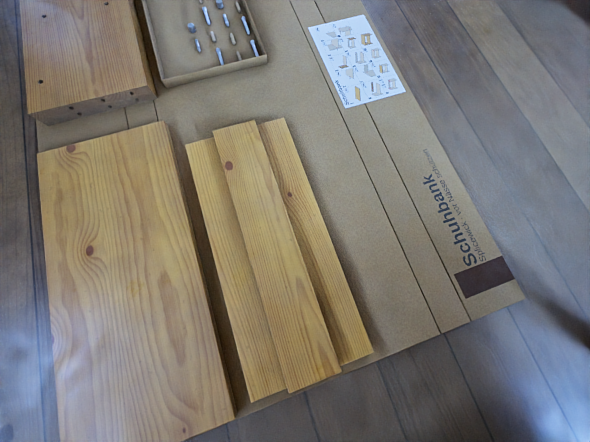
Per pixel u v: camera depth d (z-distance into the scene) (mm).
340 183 445
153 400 332
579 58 551
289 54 520
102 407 328
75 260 378
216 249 389
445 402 363
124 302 364
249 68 507
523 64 541
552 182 466
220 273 379
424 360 377
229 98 486
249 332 358
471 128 492
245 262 385
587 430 360
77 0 495
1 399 347
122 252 383
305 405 357
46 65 450
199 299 368
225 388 339
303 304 354
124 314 360
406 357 378
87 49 463
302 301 355
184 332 356
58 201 401
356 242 417
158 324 357
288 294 357
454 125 493
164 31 523
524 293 409
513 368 378
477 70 533
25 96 479
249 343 355
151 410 329
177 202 407
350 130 475
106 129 459
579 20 583
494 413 362
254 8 552
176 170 425
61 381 335
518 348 386
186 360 346
